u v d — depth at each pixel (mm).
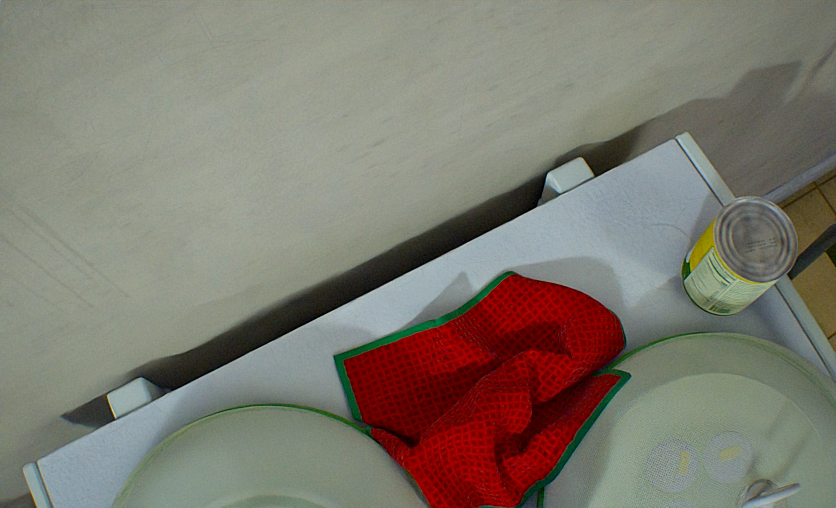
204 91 410
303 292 741
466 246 704
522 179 767
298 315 789
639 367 599
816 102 1100
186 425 615
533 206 857
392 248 757
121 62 355
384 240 729
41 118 356
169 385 780
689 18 626
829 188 1652
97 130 389
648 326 672
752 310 674
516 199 810
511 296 674
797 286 1571
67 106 360
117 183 439
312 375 665
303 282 719
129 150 419
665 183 722
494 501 603
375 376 661
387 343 671
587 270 693
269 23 388
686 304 678
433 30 468
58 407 681
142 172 443
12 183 384
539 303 662
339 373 662
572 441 583
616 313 678
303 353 672
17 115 344
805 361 591
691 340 666
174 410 656
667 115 813
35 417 673
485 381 617
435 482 577
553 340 659
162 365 723
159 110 403
